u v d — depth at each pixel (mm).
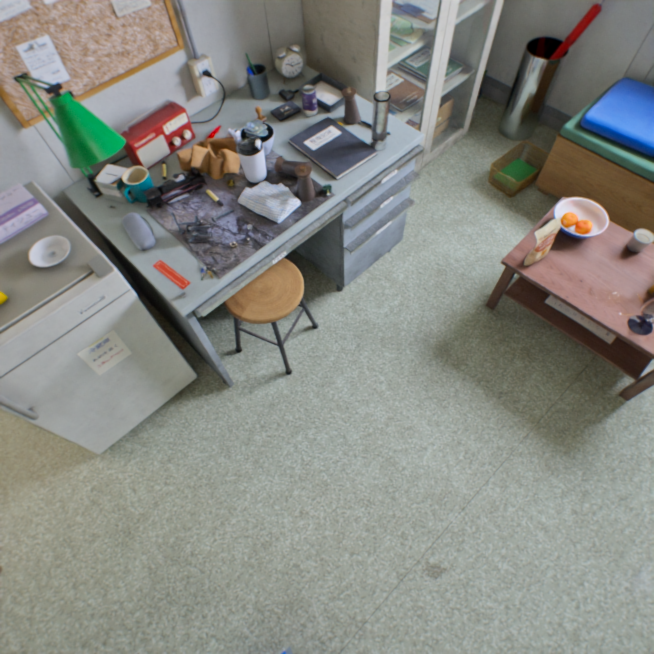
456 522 1693
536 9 2357
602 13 2168
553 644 1508
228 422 1915
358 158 1604
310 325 2124
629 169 2019
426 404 1918
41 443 1902
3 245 1340
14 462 1869
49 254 1305
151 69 1567
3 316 1220
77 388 1480
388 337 2078
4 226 1320
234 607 1591
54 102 1068
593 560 1618
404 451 1827
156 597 1616
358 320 2127
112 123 1592
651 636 1512
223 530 1712
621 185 2102
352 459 1820
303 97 1679
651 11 2039
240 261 1424
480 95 2713
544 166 2327
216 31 1642
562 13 2285
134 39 1457
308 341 2084
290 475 1800
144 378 1703
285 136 1701
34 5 1238
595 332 1909
